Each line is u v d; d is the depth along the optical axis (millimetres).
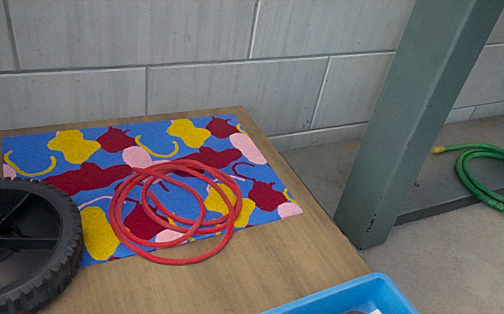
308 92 1007
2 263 511
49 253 539
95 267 563
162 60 799
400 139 684
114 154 737
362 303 576
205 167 730
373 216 769
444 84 622
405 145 678
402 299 539
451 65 603
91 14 700
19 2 649
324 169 1006
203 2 767
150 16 742
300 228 675
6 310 466
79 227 547
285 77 950
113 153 739
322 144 1086
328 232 679
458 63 607
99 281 548
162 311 529
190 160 733
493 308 771
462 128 1265
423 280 793
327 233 677
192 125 841
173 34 778
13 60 694
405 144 678
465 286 799
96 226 611
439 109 654
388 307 558
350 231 832
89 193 658
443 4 584
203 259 594
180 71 829
